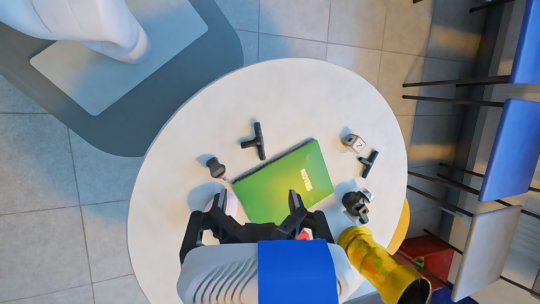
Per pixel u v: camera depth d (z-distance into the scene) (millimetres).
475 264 1032
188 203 440
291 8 945
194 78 598
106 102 531
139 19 520
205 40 588
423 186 1521
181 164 420
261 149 455
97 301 917
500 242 1096
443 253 1578
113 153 567
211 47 596
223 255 113
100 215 853
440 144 1491
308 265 111
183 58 578
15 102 703
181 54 575
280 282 106
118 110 552
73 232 834
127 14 333
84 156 795
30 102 716
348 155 560
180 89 591
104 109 534
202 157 431
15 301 815
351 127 545
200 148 426
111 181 842
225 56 614
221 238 225
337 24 1037
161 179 413
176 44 557
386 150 604
